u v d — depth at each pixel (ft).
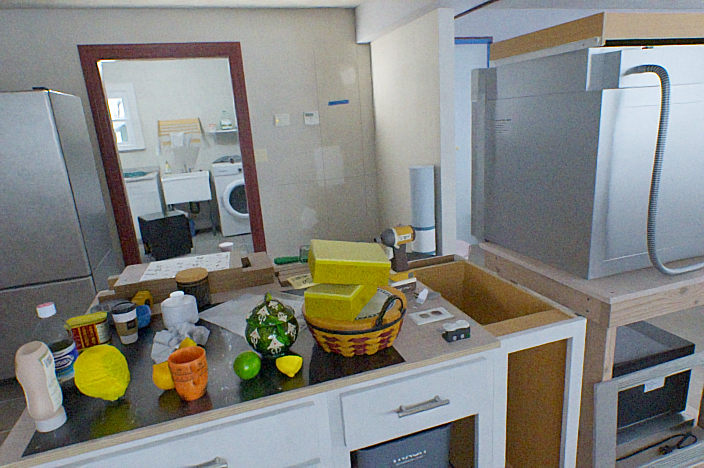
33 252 8.412
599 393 4.620
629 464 5.333
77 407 3.180
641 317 4.436
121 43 11.429
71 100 9.421
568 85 4.475
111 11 11.204
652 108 4.348
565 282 4.702
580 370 4.192
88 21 11.103
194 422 2.985
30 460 2.707
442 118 10.056
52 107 8.164
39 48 10.919
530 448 5.041
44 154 8.101
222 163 20.035
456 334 3.707
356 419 3.438
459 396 3.712
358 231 14.729
